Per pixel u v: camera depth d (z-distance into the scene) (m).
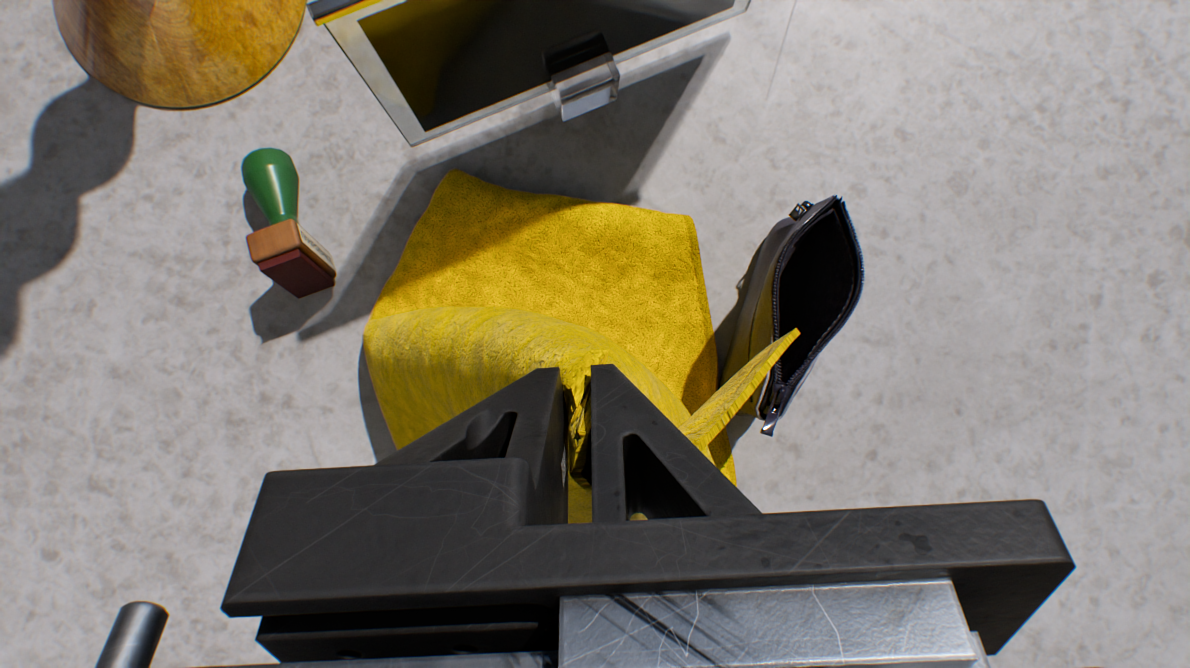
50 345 0.342
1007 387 0.352
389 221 0.348
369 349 0.311
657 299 0.346
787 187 0.354
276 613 0.078
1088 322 0.355
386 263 0.348
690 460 0.113
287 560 0.078
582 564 0.075
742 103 0.355
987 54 0.359
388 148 0.350
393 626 0.083
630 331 0.347
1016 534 0.074
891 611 0.072
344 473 0.085
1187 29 0.363
